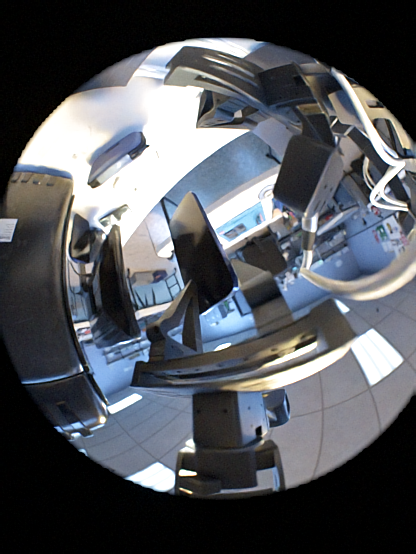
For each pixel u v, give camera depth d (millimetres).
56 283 108
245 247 2040
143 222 1288
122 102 85
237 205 700
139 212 441
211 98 66
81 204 252
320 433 430
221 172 1139
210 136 283
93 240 390
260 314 69
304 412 881
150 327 96
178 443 837
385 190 814
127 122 143
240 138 816
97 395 87
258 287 73
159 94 110
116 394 2594
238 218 838
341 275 4175
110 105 74
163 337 90
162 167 322
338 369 1219
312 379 1400
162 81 77
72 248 230
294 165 54
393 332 804
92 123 85
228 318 6371
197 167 980
